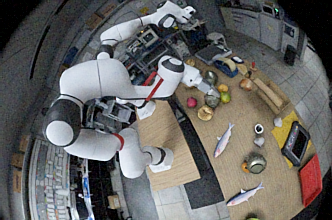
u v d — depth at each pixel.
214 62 0.636
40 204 0.726
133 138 0.463
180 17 0.305
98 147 0.304
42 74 1.129
